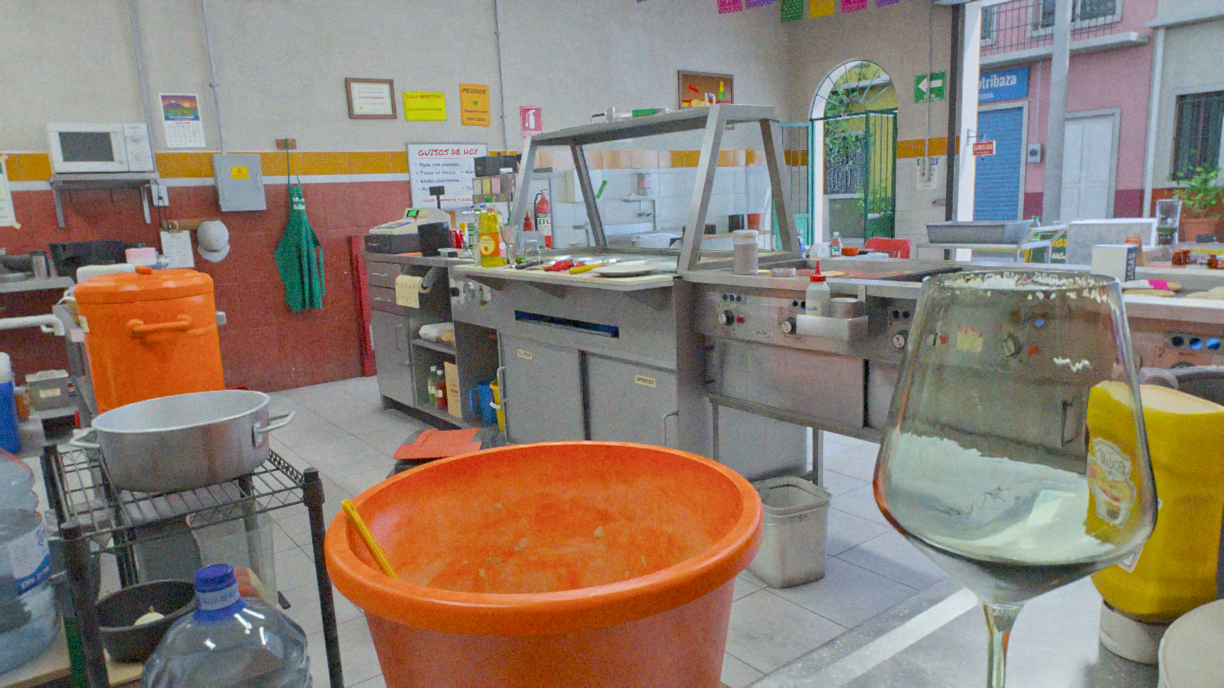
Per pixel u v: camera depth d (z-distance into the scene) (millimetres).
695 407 2643
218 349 2330
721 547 972
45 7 4465
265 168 5235
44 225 4583
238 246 5200
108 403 2172
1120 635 453
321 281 5491
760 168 7905
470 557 1369
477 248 3278
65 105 4575
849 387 2153
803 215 8027
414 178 5828
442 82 5877
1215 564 423
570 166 6608
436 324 4306
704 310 2523
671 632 956
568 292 3006
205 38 4945
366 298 5668
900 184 7226
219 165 4987
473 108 6045
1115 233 5342
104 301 2096
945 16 6672
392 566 1232
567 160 6584
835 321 1974
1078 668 447
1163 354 1530
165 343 2158
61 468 1579
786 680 444
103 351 2136
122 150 4387
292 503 1414
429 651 938
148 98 4809
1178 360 1512
